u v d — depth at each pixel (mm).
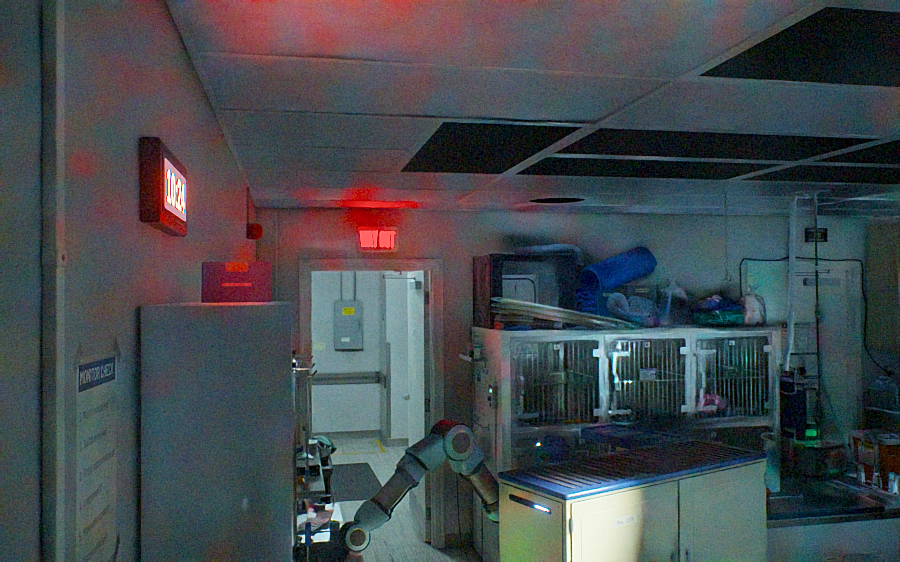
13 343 706
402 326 9257
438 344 5566
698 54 1968
